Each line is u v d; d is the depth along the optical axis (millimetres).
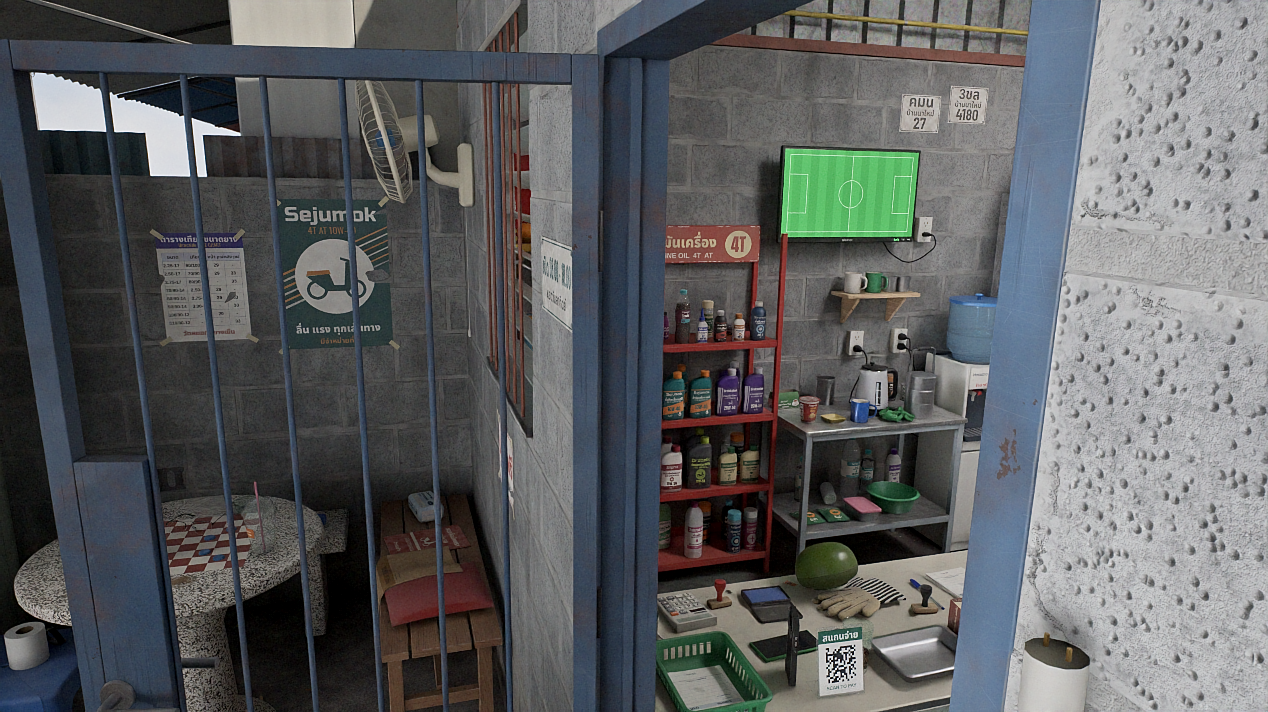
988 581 437
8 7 3764
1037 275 393
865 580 2120
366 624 3309
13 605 3055
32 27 4173
